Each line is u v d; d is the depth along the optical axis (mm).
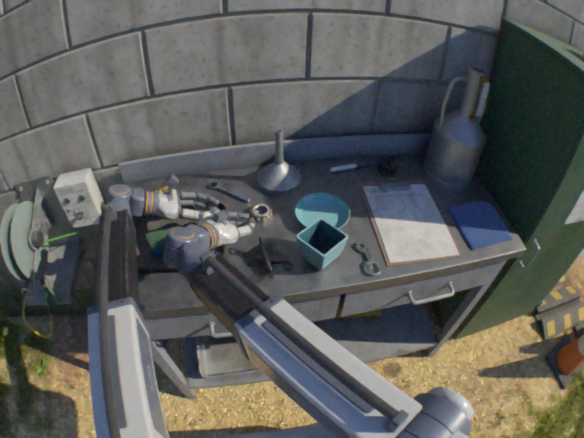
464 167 1033
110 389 367
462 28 909
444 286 1009
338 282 866
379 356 1437
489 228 991
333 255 848
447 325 1385
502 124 1043
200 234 710
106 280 516
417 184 1111
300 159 1169
